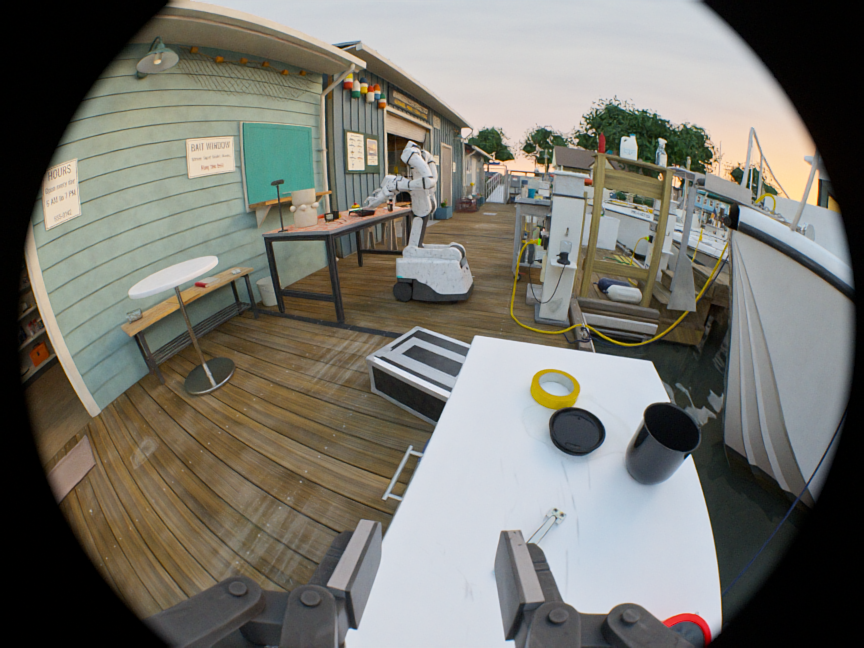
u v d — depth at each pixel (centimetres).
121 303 120.6
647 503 32.1
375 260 373.4
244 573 57.4
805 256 38.3
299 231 187.5
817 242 42.9
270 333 202.0
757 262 60.8
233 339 193.4
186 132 134.9
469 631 20.2
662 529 27.3
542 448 45.6
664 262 277.2
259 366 163.9
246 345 186.1
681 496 31.1
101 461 71.9
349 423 127.1
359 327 209.3
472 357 71.1
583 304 239.8
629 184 191.4
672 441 37.1
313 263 334.9
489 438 48.4
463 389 60.5
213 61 122.6
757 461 81.0
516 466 42.7
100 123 61.0
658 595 18.4
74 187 61.6
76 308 83.3
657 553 24.2
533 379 58.8
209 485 85.3
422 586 25.9
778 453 63.5
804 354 47.0
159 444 96.2
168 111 110.8
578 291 275.5
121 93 64.5
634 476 35.7
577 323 198.6
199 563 55.2
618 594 20.8
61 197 53.6
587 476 39.2
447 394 113.6
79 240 77.7
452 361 133.9
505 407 55.3
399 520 34.6
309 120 262.0
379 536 8.4
